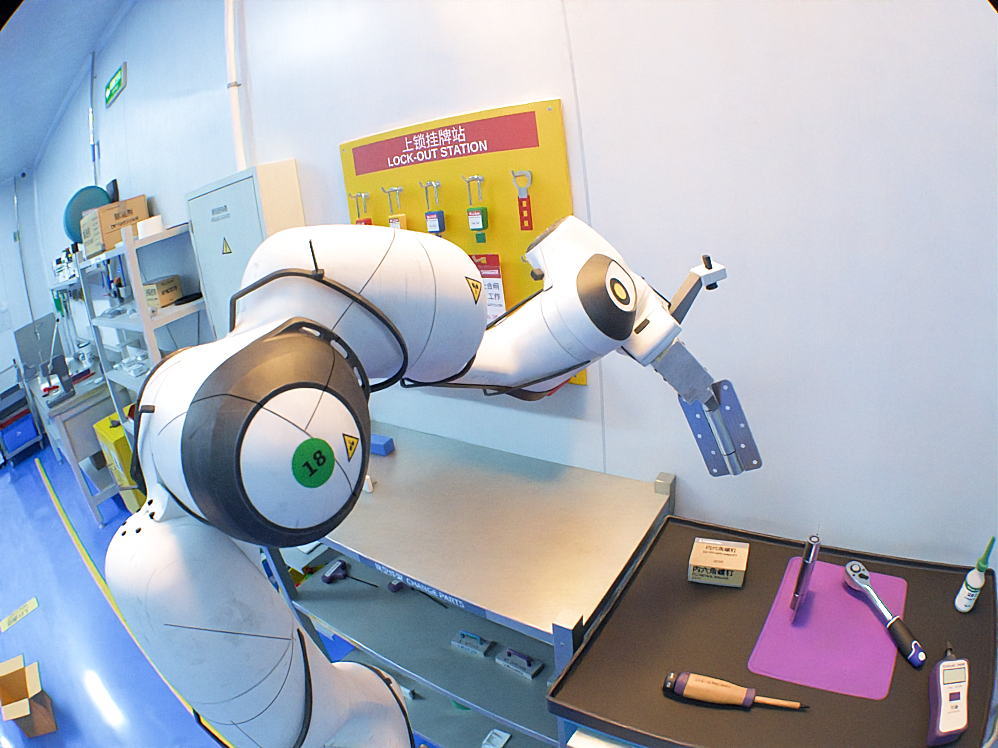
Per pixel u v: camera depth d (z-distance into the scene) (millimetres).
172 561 249
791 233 775
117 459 2408
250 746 281
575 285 549
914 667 547
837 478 879
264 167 1256
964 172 544
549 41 853
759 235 808
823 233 744
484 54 930
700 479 1052
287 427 235
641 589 855
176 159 1709
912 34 487
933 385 711
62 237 3337
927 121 552
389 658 1184
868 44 552
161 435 255
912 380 734
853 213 700
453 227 1128
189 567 255
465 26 921
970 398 670
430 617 1306
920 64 508
